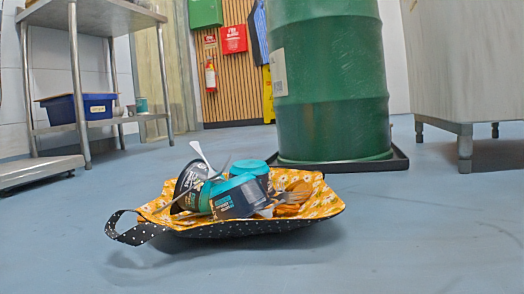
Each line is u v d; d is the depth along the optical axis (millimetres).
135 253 419
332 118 786
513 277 232
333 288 295
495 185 511
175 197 514
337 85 772
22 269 359
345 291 287
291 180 643
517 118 542
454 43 575
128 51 2247
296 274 332
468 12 545
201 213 504
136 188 838
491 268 264
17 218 606
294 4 779
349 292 284
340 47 759
